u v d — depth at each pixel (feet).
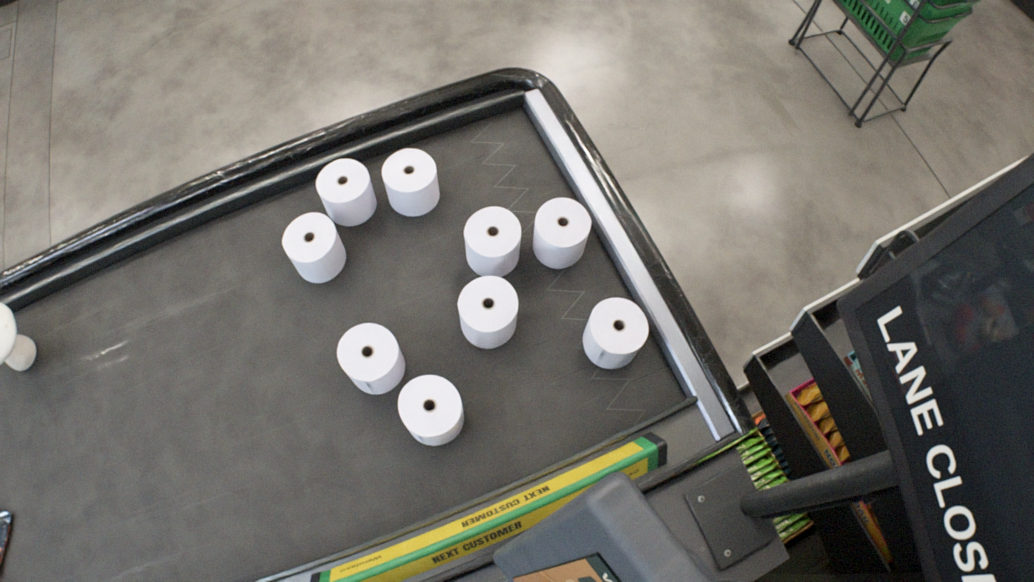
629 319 2.190
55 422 2.146
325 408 2.227
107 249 2.479
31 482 2.035
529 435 2.205
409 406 2.050
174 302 2.382
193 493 2.073
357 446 2.174
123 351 2.287
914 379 0.987
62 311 2.349
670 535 0.723
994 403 0.814
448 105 2.768
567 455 2.177
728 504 2.079
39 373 2.228
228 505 2.064
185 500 2.060
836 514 2.154
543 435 2.206
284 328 2.349
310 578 1.905
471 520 1.984
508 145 2.712
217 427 2.181
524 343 2.345
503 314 2.190
